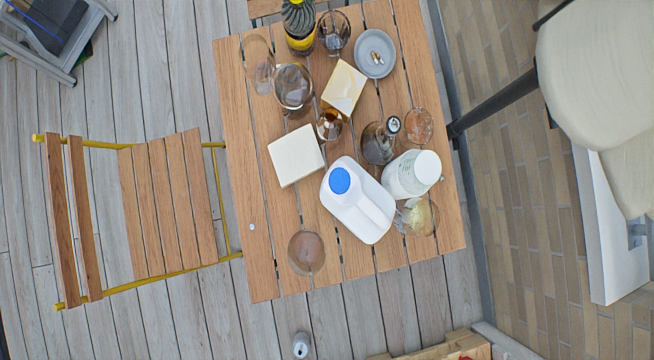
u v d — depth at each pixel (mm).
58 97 1858
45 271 1804
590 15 358
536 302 1260
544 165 1113
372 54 1124
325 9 1877
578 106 399
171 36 1872
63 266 1022
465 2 1467
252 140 1125
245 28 1873
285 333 1788
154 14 1880
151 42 1871
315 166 1080
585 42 367
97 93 1858
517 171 1296
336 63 1137
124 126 1847
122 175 1371
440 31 1782
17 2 1641
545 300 1195
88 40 1872
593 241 846
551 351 1172
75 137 1151
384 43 1129
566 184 1006
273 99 1131
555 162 1049
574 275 1009
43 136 1045
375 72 1125
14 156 1841
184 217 1361
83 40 1734
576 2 391
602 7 341
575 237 988
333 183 907
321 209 1113
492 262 1624
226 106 1131
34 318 1788
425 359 1639
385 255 1105
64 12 1628
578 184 888
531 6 1026
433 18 1838
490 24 1303
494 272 1614
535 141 1146
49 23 1625
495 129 1419
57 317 1790
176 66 1863
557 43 410
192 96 1854
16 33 1890
